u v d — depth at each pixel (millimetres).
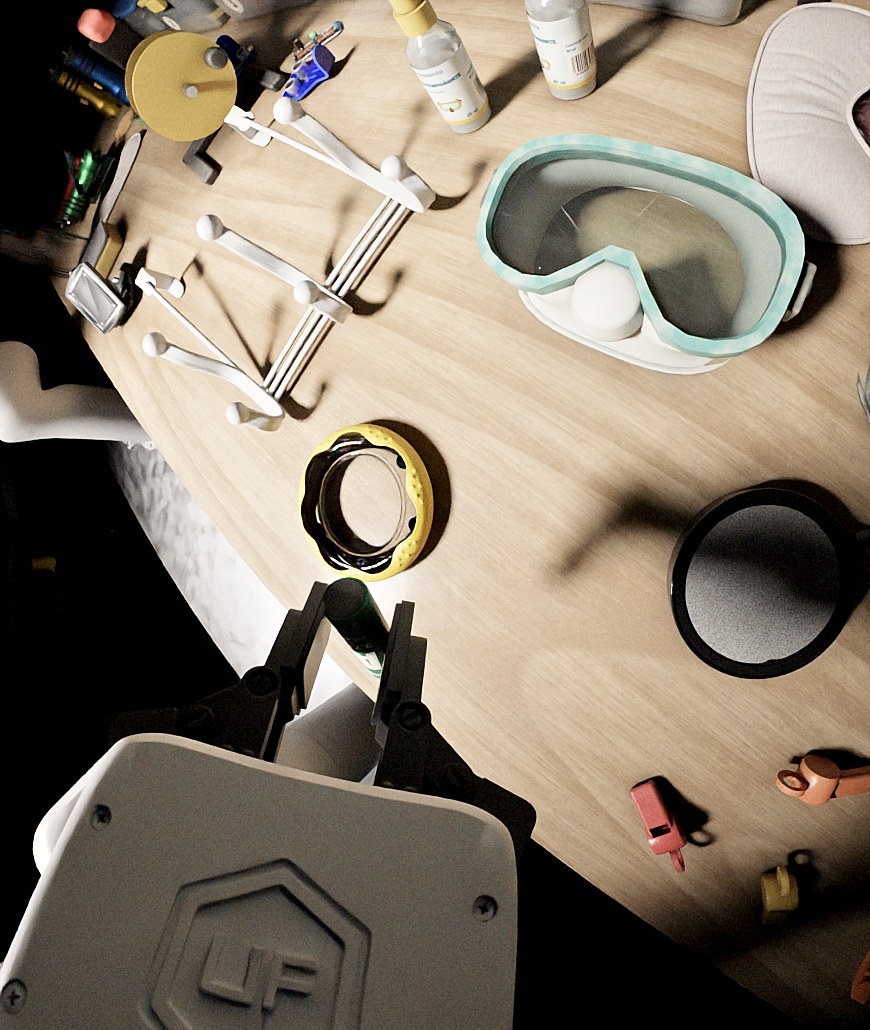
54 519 2525
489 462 245
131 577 1887
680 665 201
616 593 216
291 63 309
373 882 62
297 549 316
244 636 606
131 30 223
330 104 287
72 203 521
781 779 158
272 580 331
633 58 179
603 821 220
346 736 365
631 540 211
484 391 244
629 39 178
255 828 65
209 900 51
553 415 227
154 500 711
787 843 167
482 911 62
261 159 326
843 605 148
